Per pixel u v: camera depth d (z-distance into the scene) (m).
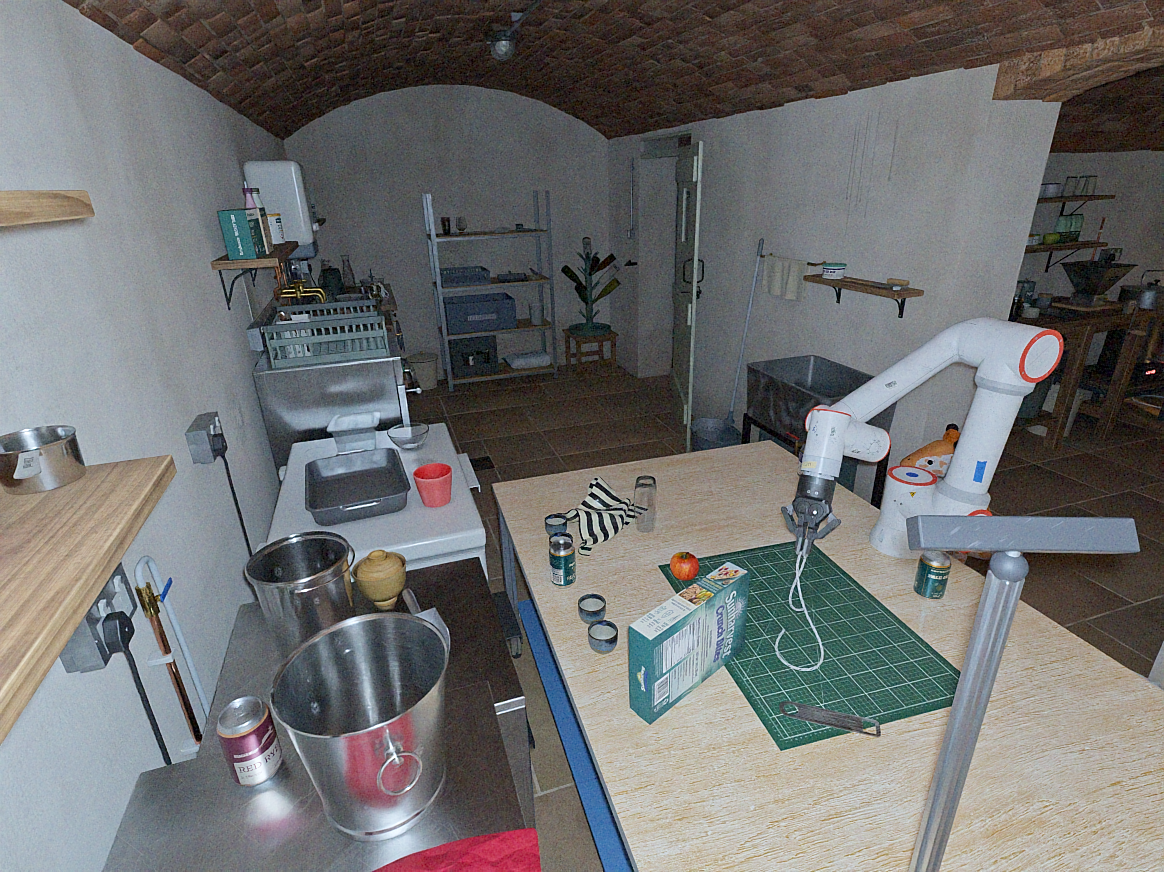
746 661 1.304
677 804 1.013
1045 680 1.239
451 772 0.885
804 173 3.160
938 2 2.030
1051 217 4.034
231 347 2.090
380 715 0.922
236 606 1.693
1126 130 3.791
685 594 1.198
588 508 1.932
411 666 0.899
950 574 1.571
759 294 3.682
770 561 1.639
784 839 0.956
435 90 4.949
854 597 1.491
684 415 3.955
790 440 2.904
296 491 1.835
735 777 1.056
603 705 1.208
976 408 1.418
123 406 1.182
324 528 1.630
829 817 0.987
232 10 1.772
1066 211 4.056
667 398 5.126
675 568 1.552
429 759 0.795
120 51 1.484
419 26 2.974
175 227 1.686
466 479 1.917
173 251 1.635
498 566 2.936
